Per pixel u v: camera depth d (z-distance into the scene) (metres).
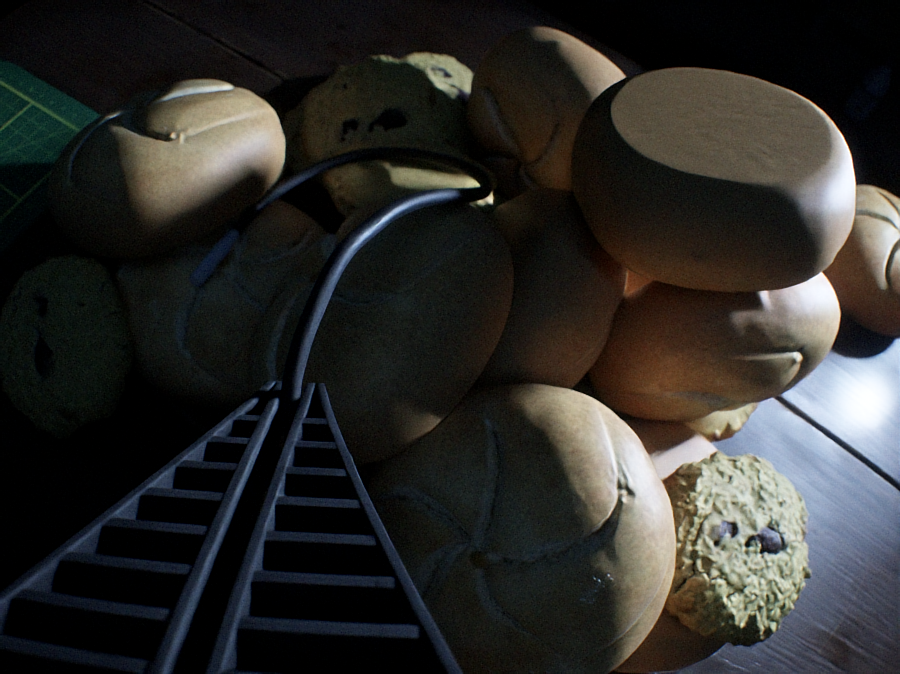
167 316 0.241
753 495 0.228
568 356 0.216
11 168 0.302
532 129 0.280
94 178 0.216
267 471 0.136
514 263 0.228
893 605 0.287
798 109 0.206
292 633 0.082
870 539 0.302
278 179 0.313
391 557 0.098
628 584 0.170
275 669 0.085
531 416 0.185
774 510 0.228
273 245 0.260
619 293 0.230
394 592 0.092
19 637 0.081
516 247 0.234
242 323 0.244
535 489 0.175
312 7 0.402
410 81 0.312
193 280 0.241
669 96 0.214
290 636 0.082
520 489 0.176
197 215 0.228
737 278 0.188
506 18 0.434
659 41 1.828
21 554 0.227
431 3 0.426
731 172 0.182
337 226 0.327
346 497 0.120
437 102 0.320
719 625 0.208
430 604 0.186
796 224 0.176
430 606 0.186
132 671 0.072
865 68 1.962
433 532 0.185
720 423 0.295
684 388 0.223
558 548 0.174
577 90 0.265
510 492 0.177
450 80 0.348
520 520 0.174
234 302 0.245
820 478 0.313
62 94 0.330
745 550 0.217
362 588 0.092
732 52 1.792
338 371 0.179
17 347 0.238
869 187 0.374
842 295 0.352
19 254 0.285
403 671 0.085
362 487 0.115
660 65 1.769
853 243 0.343
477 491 0.181
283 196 0.329
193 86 0.245
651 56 1.781
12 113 0.318
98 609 0.080
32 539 0.231
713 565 0.212
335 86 0.305
